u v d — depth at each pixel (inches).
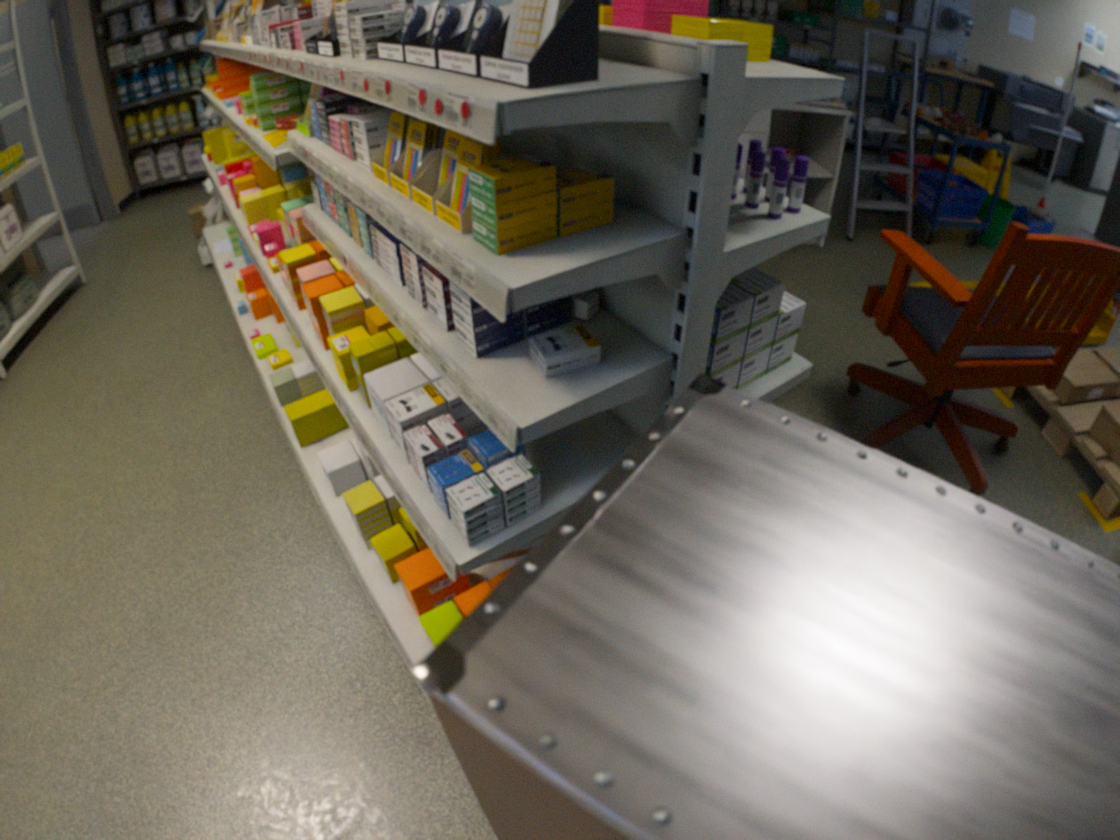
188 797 42.89
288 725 49.71
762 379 46.64
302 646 56.30
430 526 35.82
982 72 183.97
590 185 28.69
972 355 61.40
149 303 112.32
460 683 13.80
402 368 41.93
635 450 19.89
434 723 50.88
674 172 29.26
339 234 49.88
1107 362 79.42
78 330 105.69
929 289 70.27
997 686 12.80
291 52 42.59
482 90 22.15
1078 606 14.25
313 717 50.57
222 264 101.74
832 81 30.45
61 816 38.02
